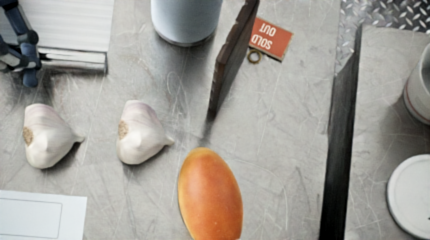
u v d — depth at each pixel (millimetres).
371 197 823
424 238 807
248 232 781
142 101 816
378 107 856
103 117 807
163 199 785
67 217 770
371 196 823
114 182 787
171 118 813
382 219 816
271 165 805
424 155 833
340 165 901
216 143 808
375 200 822
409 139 847
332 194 921
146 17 847
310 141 816
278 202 793
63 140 749
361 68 869
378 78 867
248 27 705
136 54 832
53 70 819
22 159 787
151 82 824
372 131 846
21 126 798
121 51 832
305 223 789
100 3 845
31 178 782
